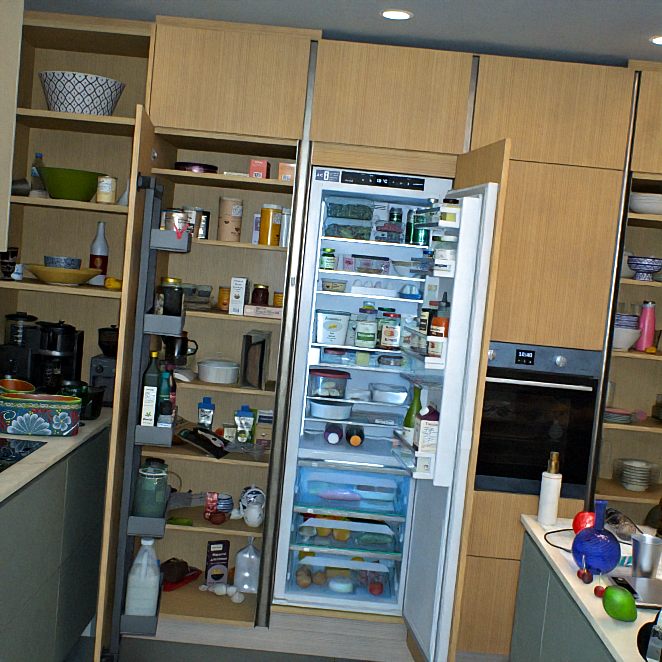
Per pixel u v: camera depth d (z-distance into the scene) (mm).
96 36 3796
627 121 3573
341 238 3819
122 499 3188
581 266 3617
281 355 3707
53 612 3129
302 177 3656
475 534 3703
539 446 4090
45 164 4198
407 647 3793
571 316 3632
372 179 3660
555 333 3638
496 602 3723
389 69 3569
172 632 3801
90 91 3780
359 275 3831
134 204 3047
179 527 3942
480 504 3693
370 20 3373
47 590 3033
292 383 3804
